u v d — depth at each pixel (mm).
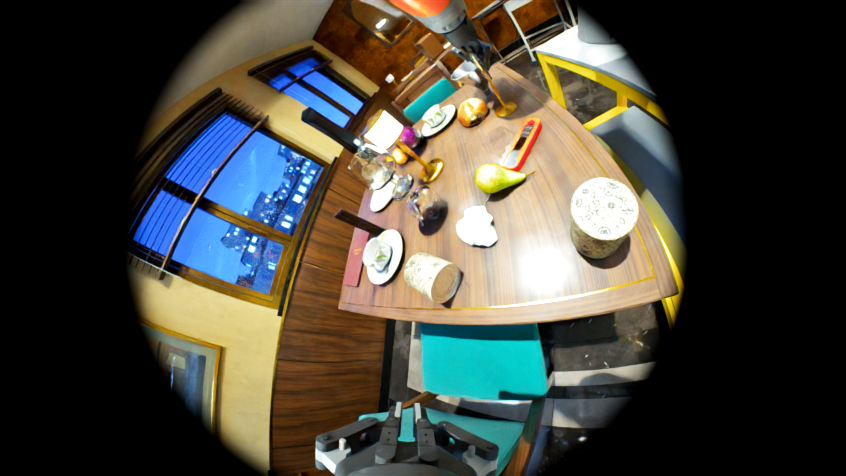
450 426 89
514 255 249
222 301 606
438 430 89
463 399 709
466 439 70
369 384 1009
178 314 403
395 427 84
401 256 470
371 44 1811
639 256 105
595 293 138
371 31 1614
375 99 2236
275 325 776
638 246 108
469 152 421
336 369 908
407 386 1002
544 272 203
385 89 2522
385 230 591
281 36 1035
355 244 715
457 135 491
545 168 249
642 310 301
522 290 218
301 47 1439
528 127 281
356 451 68
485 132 401
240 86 854
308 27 1293
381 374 1107
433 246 395
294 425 563
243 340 616
